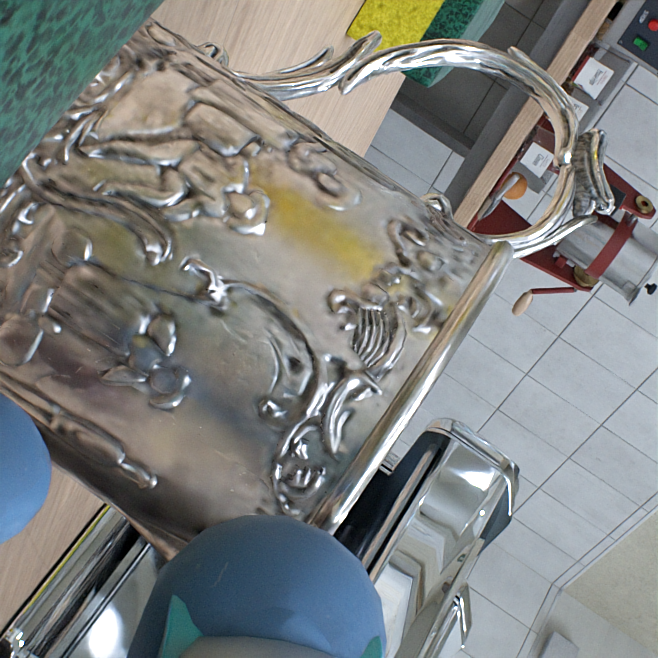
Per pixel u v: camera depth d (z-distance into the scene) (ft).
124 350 0.528
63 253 0.527
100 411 0.541
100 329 0.528
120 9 0.333
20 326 0.535
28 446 0.436
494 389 12.683
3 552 1.225
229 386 0.524
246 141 0.556
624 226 9.091
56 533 1.454
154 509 0.561
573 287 9.713
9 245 0.528
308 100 1.226
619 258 9.075
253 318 0.525
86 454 0.556
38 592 1.564
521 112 7.881
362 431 0.521
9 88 0.299
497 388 12.653
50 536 1.428
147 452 0.542
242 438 0.527
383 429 0.516
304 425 0.522
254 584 0.289
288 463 0.525
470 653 13.493
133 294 0.526
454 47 0.689
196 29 0.753
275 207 0.542
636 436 12.171
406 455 1.906
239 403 0.525
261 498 0.532
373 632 0.299
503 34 10.025
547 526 13.665
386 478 1.964
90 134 0.536
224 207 0.535
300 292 0.529
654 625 13.886
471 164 8.532
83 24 0.316
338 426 0.522
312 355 0.524
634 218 9.031
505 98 8.065
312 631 0.286
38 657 1.638
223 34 0.813
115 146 0.535
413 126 11.037
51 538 1.443
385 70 0.685
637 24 7.415
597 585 13.908
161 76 0.561
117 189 0.530
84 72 0.338
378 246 0.549
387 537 1.747
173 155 0.539
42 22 0.293
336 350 0.525
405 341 0.530
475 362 12.563
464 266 0.563
